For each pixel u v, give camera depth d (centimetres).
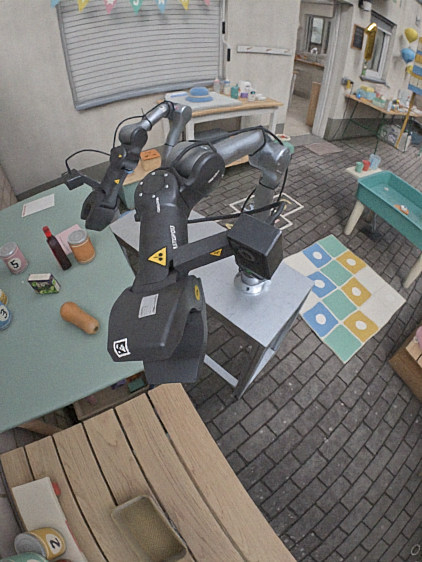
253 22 169.9
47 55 125.8
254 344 76.9
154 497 46.5
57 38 120.0
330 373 131.8
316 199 234.5
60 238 95.3
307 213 219.9
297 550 76.1
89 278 82.7
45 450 51.3
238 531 41.3
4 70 116.0
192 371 28.3
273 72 220.0
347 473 97.5
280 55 207.0
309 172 268.7
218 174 36.5
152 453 52.9
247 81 200.6
